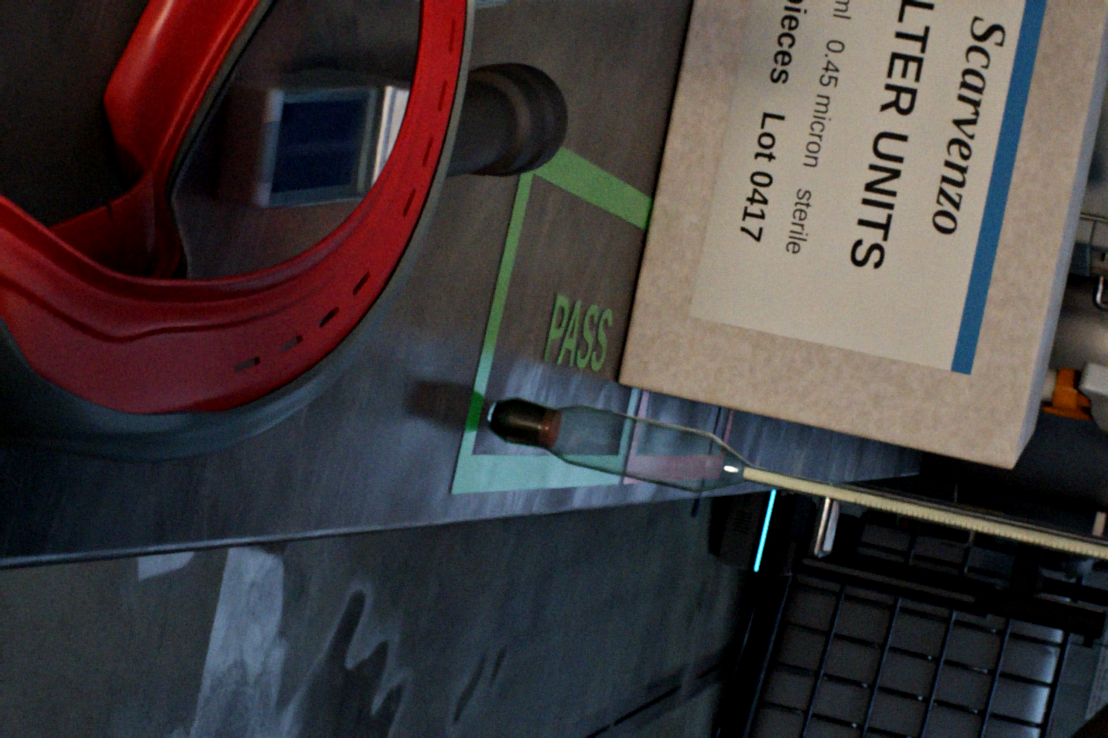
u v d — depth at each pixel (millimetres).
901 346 855
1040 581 6541
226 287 327
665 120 875
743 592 7586
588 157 770
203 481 497
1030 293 840
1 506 404
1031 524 3297
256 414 338
